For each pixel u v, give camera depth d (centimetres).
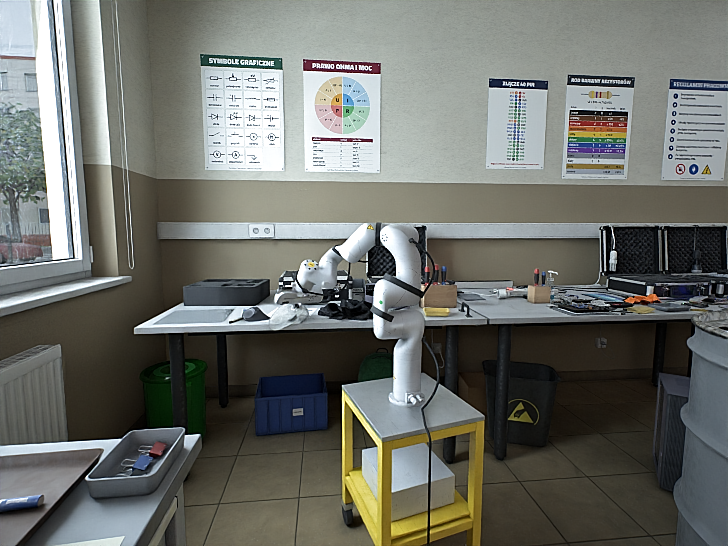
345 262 251.3
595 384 272.7
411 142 247.7
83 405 160.4
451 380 174.6
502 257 262.6
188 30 226.7
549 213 262.9
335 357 257.4
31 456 59.1
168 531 63.4
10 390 111.3
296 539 136.3
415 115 246.1
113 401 183.1
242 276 245.1
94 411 168.0
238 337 249.0
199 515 147.8
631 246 247.3
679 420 155.8
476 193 255.9
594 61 255.0
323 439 200.9
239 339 249.2
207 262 241.9
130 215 191.1
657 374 266.9
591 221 266.9
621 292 228.4
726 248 253.4
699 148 269.2
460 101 248.3
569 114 256.5
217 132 233.8
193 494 159.5
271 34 231.8
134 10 208.4
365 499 126.1
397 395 124.8
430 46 242.6
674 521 145.3
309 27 233.7
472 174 254.2
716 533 100.8
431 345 262.3
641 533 139.4
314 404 207.9
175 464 59.9
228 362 250.0
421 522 116.3
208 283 204.4
